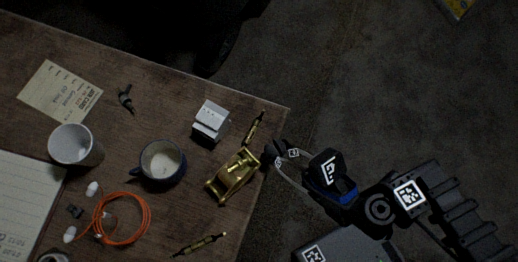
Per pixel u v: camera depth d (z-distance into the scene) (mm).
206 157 896
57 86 933
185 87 936
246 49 1780
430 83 1745
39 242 848
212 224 861
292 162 792
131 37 1790
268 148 824
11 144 901
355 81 1746
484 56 1776
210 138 883
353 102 1723
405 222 614
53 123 913
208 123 829
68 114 917
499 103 1725
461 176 1650
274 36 1796
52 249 815
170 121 916
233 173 814
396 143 1681
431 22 1814
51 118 916
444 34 1800
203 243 842
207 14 1372
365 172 1651
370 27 1808
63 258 811
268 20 1814
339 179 675
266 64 1764
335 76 1752
